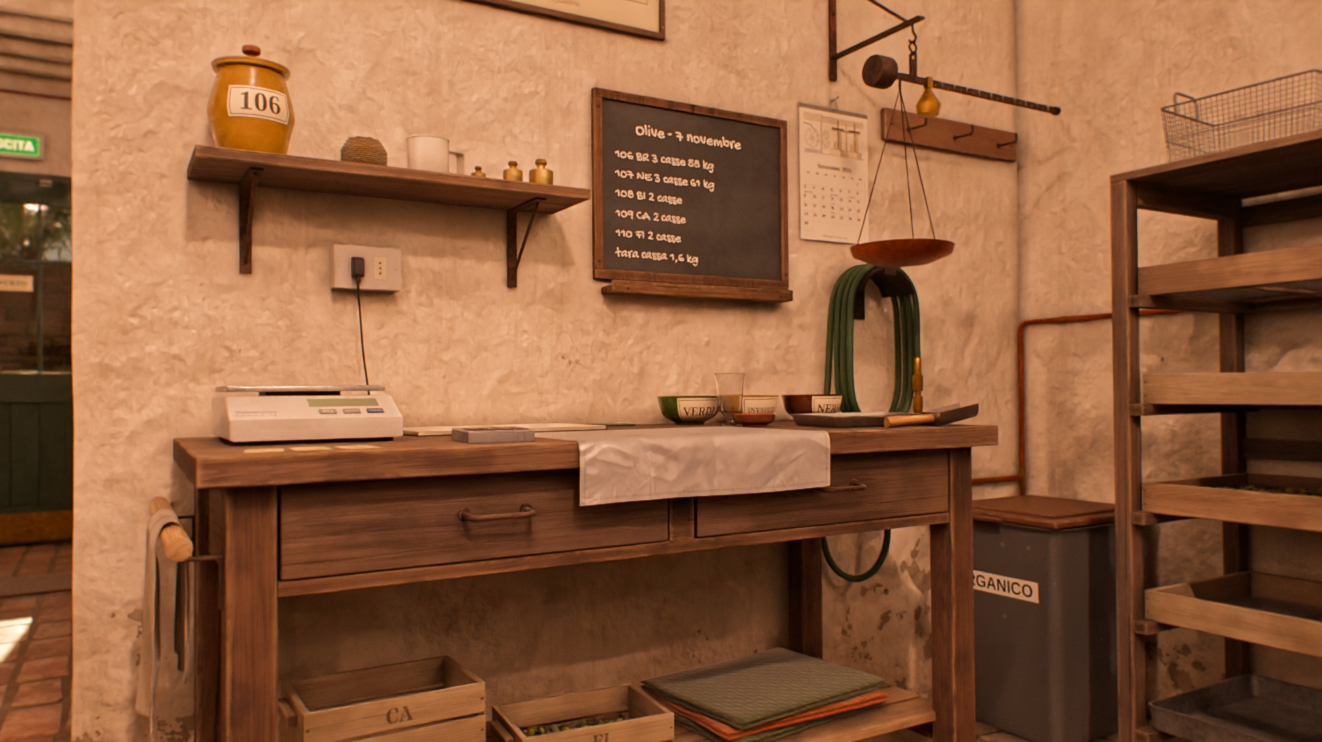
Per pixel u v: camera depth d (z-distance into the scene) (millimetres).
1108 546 2406
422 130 1992
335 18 1905
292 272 1855
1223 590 2234
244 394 1807
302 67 1870
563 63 2162
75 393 1668
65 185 5842
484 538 1434
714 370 2361
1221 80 2415
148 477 1723
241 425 1422
